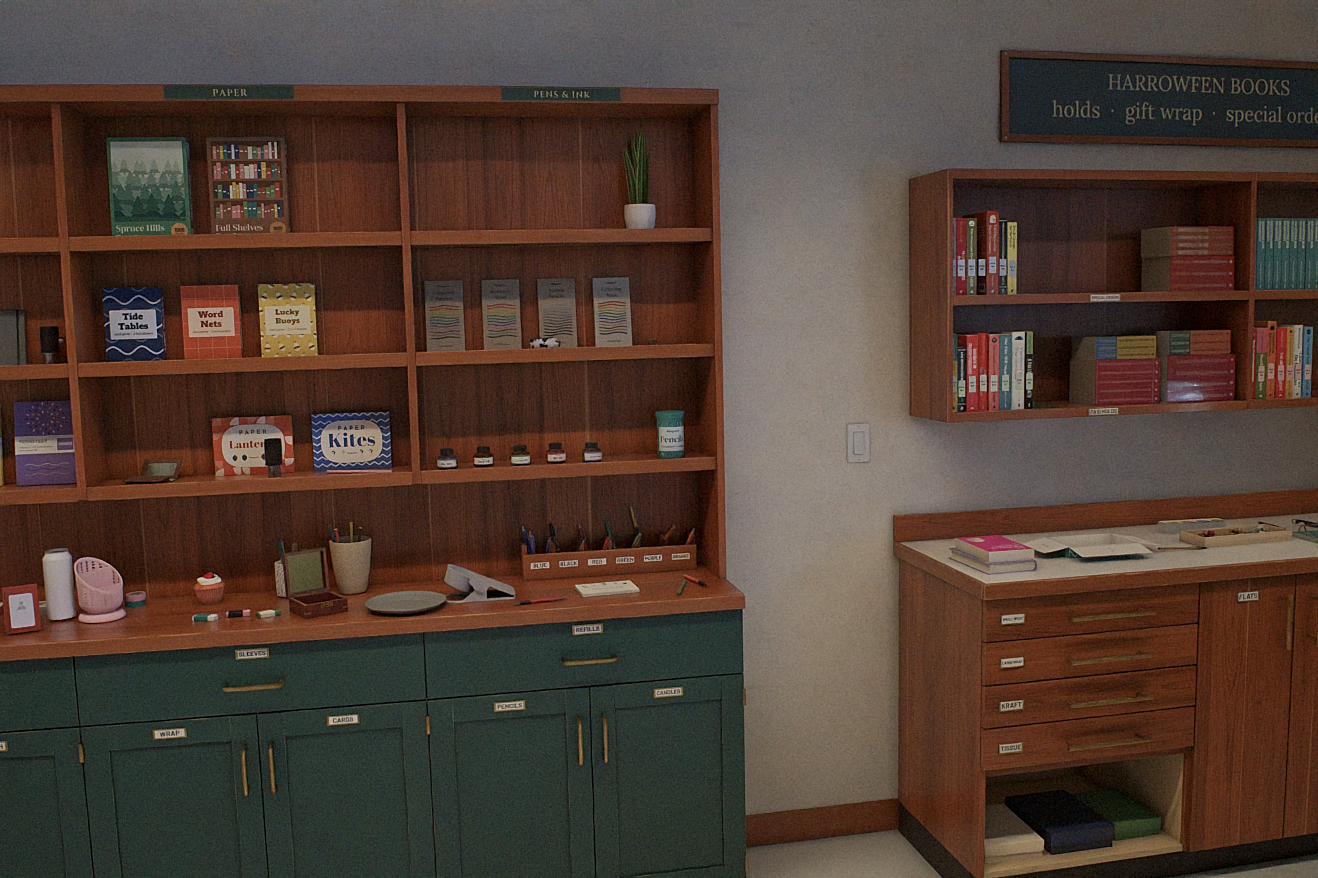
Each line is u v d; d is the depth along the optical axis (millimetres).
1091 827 3115
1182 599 3021
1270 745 3124
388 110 2930
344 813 2808
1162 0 3446
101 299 2923
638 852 2968
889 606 3464
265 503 3053
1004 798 3461
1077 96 3414
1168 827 3181
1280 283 3370
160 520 3005
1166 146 3496
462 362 2926
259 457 3005
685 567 3221
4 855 2660
